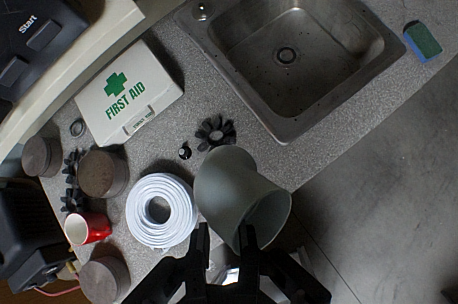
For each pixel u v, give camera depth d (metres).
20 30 0.158
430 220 1.318
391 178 1.392
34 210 0.725
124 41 0.696
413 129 1.399
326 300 0.143
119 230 0.651
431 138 1.373
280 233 1.460
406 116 1.415
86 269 0.582
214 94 0.653
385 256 1.342
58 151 0.693
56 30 0.181
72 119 0.720
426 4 0.588
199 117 0.652
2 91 0.189
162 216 0.637
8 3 0.132
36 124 0.712
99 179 0.607
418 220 1.332
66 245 0.780
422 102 1.406
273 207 0.256
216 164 0.248
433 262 1.280
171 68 0.683
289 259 0.179
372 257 1.355
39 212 0.739
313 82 0.788
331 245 1.404
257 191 0.209
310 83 0.789
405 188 1.370
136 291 0.159
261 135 0.622
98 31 0.223
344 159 1.451
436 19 0.579
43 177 0.716
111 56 0.712
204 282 0.162
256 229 0.257
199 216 0.622
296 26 0.819
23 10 0.147
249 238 0.212
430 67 0.570
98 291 0.570
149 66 0.612
